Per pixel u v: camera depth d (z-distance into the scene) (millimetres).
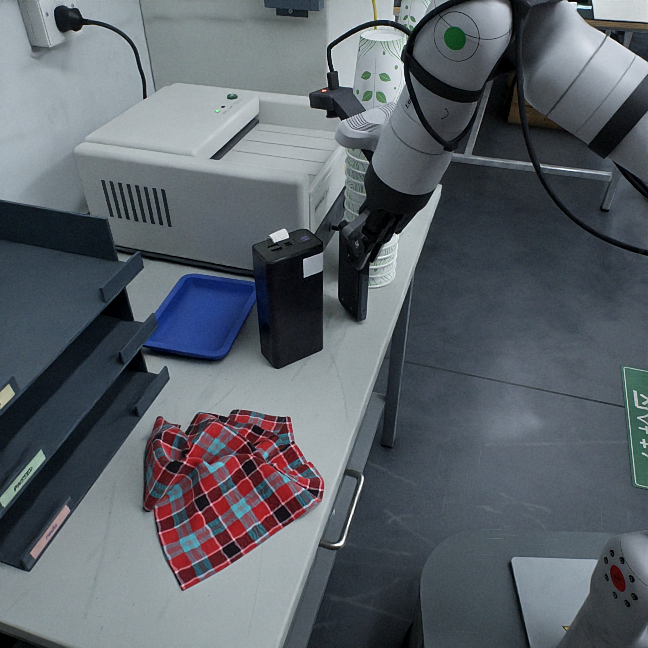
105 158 837
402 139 563
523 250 2315
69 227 619
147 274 906
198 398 707
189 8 1114
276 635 498
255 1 1070
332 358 759
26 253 643
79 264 626
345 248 770
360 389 717
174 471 580
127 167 835
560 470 1520
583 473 1513
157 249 914
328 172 874
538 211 2551
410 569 1319
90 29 1027
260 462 595
